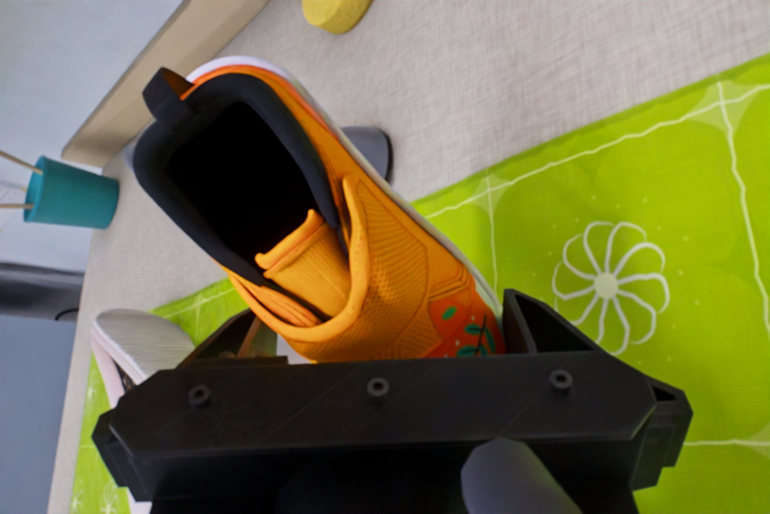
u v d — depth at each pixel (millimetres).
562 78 328
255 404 139
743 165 248
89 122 881
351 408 137
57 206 860
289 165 218
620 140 293
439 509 137
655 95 285
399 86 437
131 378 528
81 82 819
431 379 141
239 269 164
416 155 407
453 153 380
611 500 151
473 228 352
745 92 253
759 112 247
